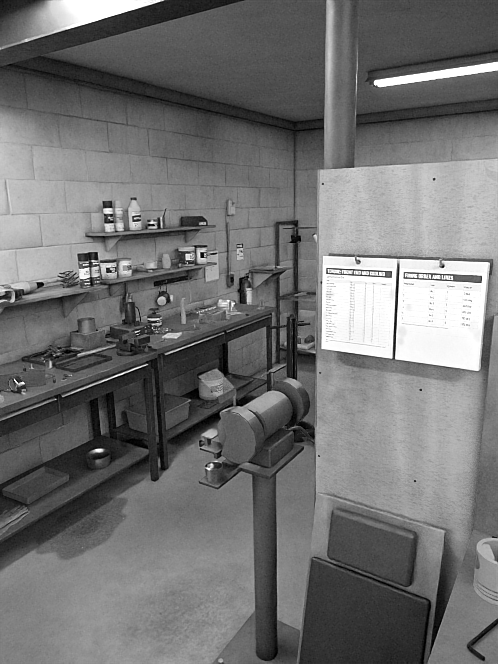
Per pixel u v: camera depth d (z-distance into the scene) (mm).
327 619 1607
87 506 3201
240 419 1661
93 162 3507
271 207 5565
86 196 3489
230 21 2576
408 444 1528
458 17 2585
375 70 3591
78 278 3509
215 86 3975
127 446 3550
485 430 1377
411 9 2465
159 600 2424
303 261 6079
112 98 3582
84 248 3523
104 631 2253
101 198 3599
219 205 4766
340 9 1379
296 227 5857
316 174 5766
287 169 5763
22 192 3091
